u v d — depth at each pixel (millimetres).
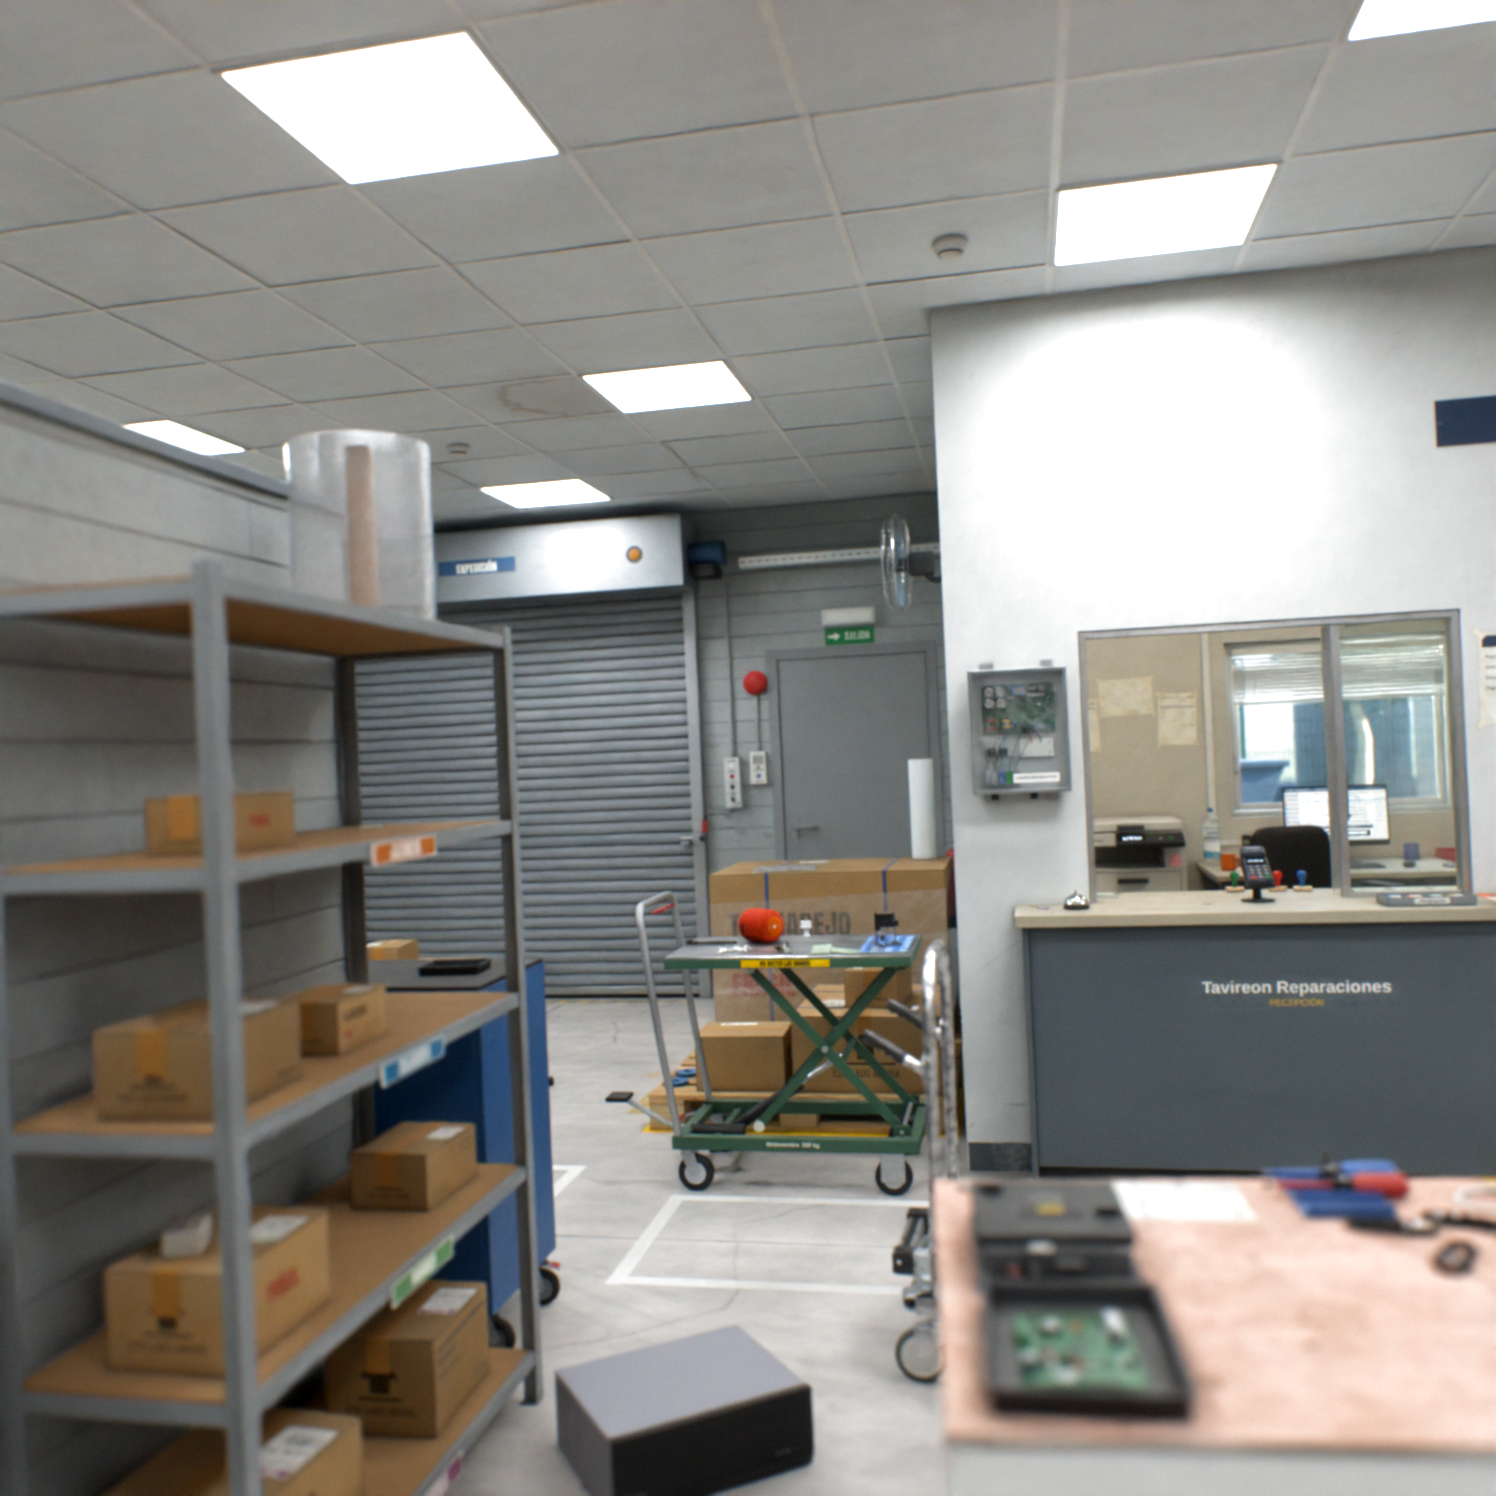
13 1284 2035
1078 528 4506
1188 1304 1524
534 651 8355
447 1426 2723
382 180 3394
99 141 3140
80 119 3033
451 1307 2831
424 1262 2514
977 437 4574
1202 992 4184
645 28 2761
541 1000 3641
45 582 2224
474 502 7602
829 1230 4077
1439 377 4271
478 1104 3235
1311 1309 1496
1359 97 3200
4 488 2144
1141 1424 1262
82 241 3715
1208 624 4457
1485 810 4249
